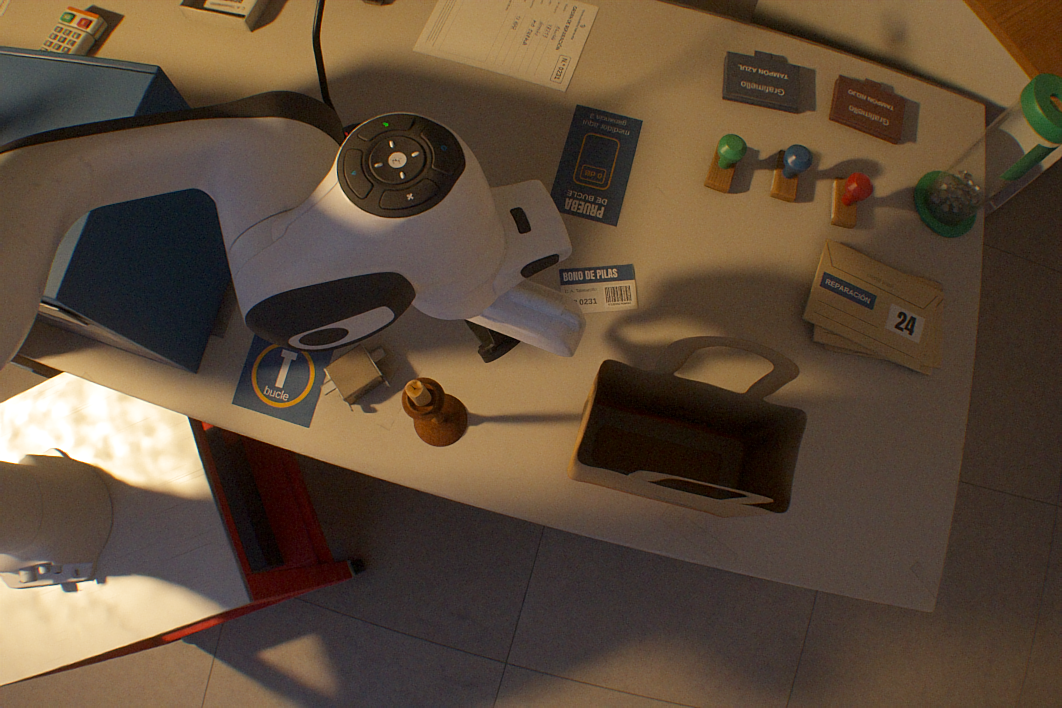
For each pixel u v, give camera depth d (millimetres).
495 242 516
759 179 899
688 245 878
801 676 1446
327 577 1248
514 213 551
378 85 933
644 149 908
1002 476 1541
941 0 1002
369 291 448
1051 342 1618
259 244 442
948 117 925
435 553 1517
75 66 607
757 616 1480
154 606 866
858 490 807
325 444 823
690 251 876
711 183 880
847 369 841
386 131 416
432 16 958
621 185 896
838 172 902
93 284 599
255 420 829
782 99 908
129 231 635
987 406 1581
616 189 894
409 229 413
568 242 556
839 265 855
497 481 813
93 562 871
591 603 1491
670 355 584
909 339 833
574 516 804
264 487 1332
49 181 367
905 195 895
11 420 923
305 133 471
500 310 597
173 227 710
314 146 472
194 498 900
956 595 1478
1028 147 737
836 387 836
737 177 899
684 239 879
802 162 829
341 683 1450
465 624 1482
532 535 1526
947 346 847
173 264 730
